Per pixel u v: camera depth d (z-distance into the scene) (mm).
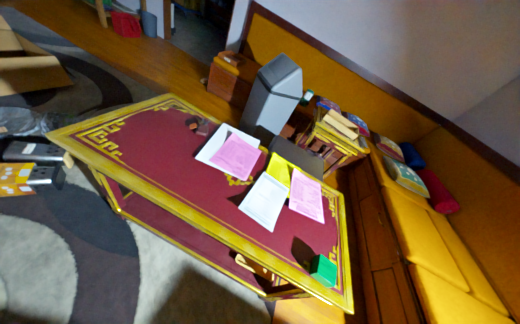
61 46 1593
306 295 600
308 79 2267
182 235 855
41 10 1863
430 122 2090
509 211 1190
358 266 1315
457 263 1124
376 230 1310
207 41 3604
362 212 1550
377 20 1792
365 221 1460
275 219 556
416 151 2059
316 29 2008
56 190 855
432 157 1945
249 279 846
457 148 1745
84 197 884
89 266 728
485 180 1402
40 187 802
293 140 2211
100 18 2108
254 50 2282
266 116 1549
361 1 1750
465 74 1809
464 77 1825
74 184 904
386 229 1225
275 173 715
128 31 2231
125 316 677
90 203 877
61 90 1266
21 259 666
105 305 675
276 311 902
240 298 869
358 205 1636
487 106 1801
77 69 1478
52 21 1811
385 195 1397
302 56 2132
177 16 3946
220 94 2118
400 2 1665
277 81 1332
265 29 2096
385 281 1051
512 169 1303
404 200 1404
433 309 795
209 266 846
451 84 1894
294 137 2125
